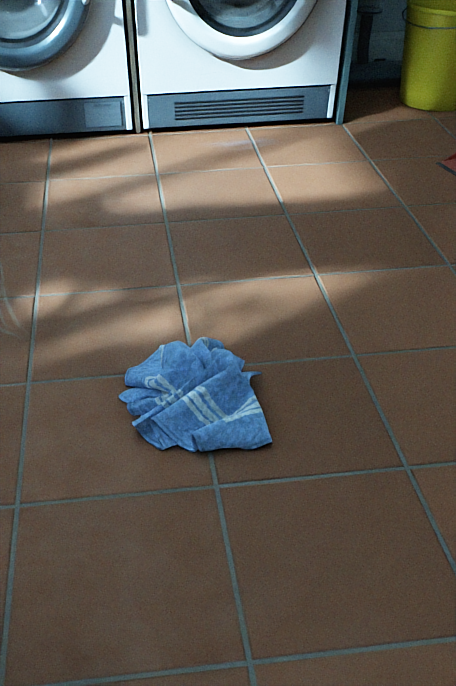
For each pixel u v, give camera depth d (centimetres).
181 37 189.8
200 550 94.9
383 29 247.3
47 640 85.3
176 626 86.4
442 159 191.2
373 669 81.8
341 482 103.7
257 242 158.3
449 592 89.4
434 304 138.5
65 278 148.0
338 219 166.0
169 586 90.7
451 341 129.3
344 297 140.9
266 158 193.6
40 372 124.3
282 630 85.8
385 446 109.2
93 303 140.7
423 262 150.6
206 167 189.7
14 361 126.9
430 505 100.2
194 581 91.2
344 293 142.0
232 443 107.5
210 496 102.1
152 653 83.8
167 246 157.6
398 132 206.4
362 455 107.8
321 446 109.4
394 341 129.6
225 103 204.2
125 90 197.8
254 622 86.6
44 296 142.9
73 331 133.6
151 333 132.7
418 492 102.3
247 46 189.5
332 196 175.2
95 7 182.3
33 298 142.4
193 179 184.1
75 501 102.0
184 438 109.6
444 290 142.2
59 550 95.3
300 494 102.1
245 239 159.4
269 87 202.0
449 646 83.8
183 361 114.4
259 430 108.4
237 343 129.9
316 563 93.0
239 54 191.0
